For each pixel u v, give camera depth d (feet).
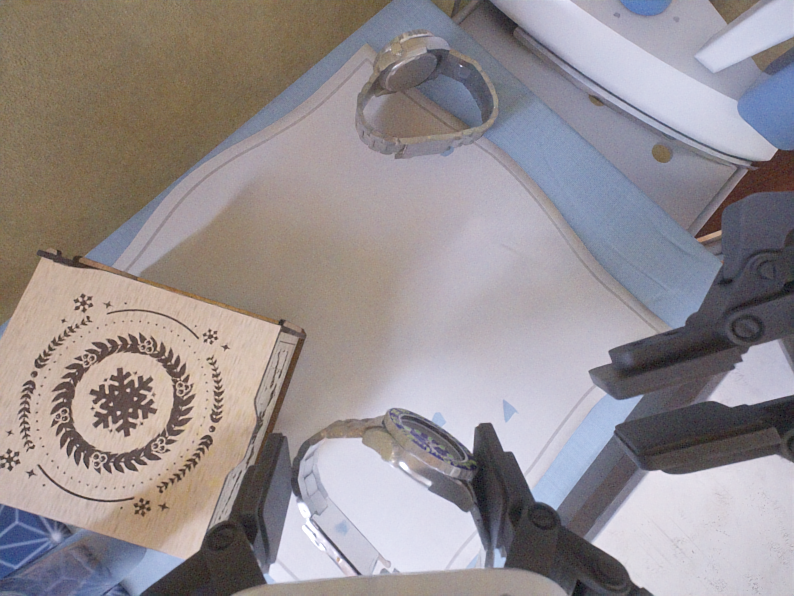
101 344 0.571
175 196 0.799
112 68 0.754
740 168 0.997
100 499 0.535
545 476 0.782
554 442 0.788
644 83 0.910
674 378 0.401
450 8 1.617
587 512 1.519
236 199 0.810
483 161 0.876
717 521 1.433
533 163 0.891
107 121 0.826
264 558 0.429
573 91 0.997
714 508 1.440
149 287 0.589
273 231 0.806
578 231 0.874
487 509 0.485
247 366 0.578
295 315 0.783
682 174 0.987
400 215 0.837
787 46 1.220
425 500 0.746
